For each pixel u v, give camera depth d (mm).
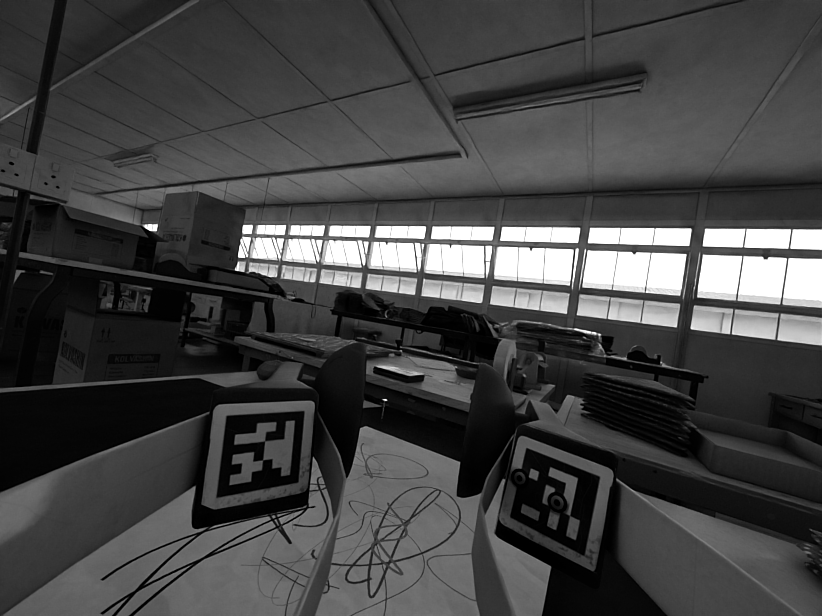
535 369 928
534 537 63
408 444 472
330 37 2496
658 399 665
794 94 2321
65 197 1067
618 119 2862
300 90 3187
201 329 4632
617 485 60
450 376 910
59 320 2966
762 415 3339
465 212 5129
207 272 1778
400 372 742
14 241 1014
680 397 587
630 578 267
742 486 476
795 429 3220
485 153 3769
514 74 2557
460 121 3119
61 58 3309
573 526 60
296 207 7023
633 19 1987
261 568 217
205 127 4262
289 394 65
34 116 1018
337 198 6210
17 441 317
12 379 2405
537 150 3536
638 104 2653
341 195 6005
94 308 1964
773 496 457
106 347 2015
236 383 637
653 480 499
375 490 335
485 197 4973
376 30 2308
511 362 659
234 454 58
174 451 51
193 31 2662
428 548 263
